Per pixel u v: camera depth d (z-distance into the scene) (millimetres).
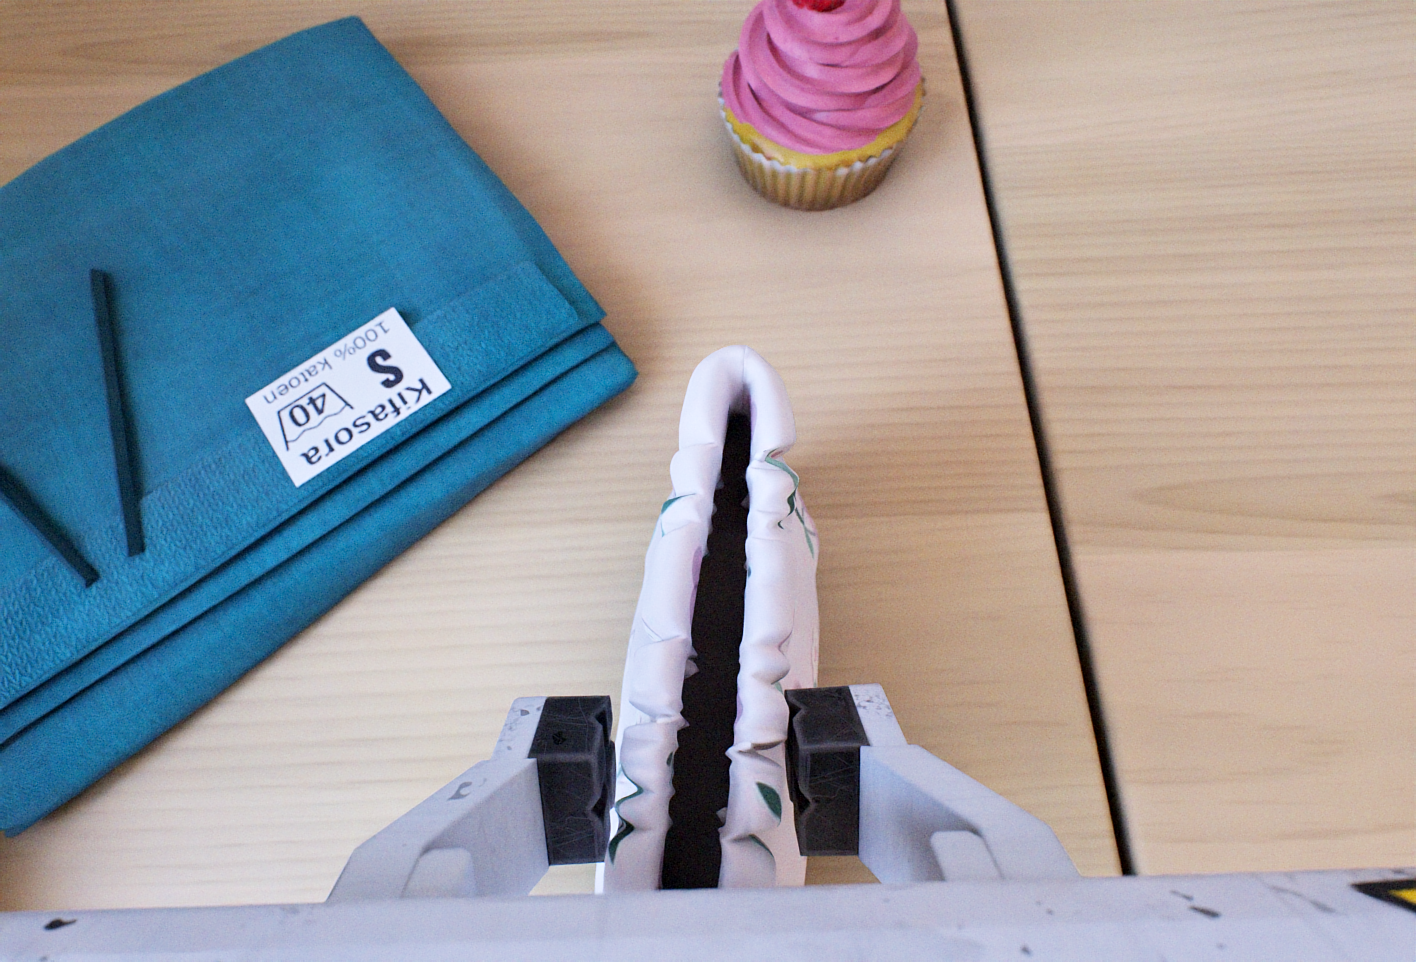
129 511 200
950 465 222
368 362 214
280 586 203
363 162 248
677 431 231
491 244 233
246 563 201
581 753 102
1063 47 283
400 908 68
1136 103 271
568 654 208
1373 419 221
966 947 61
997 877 77
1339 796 185
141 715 195
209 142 254
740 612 208
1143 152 262
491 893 95
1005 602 206
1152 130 266
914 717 197
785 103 228
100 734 193
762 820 97
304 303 226
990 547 212
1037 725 194
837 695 112
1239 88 271
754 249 255
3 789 188
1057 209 255
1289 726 191
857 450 226
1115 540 211
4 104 302
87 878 193
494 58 296
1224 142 262
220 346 222
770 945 62
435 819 89
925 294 245
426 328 218
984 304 242
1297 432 221
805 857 147
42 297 233
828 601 209
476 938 64
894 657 203
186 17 315
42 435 214
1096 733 200
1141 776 189
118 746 195
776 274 251
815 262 252
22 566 199
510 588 215
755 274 251
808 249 254
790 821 133
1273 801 185
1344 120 263
